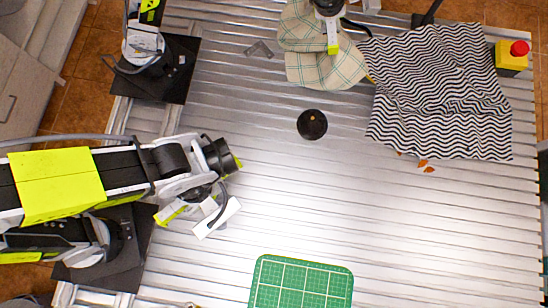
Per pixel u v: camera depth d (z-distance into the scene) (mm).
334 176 761
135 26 593
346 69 748
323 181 746
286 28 814
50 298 1353
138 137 767
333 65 756
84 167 349
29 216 293
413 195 740
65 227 483
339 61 739
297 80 801
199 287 683
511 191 757
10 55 1402
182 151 450
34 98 1571
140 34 615
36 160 320
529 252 710
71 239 484
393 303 680
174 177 420
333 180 746
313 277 689
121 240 644
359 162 758
